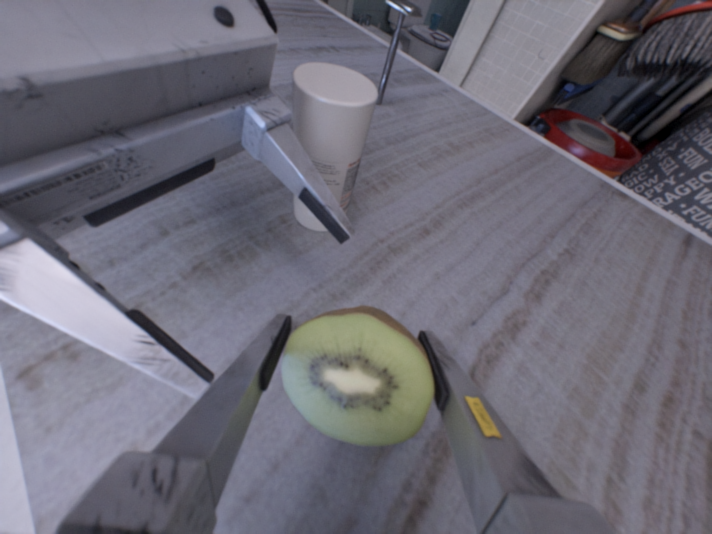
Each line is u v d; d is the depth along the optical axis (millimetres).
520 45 535
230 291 163
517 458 56
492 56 579
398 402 83
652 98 749
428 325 179
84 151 66
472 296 202
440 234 236
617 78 855
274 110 101
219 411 59
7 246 56
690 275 282
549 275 235
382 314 90
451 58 631
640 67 600
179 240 176
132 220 177
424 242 225
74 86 56
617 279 252
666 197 603
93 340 60
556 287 227
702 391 196
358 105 123
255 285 168
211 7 77
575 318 211
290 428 129
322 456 125
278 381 139
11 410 112
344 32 528
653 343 213
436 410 148
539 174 346
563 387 173
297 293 171
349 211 228
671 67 584
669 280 269
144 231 174
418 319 180
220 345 144
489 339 182
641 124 923
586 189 350
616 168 598
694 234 341
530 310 206
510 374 170
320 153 143
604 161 586
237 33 79
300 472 120
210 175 217
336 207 111
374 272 195
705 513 147
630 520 137
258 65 91
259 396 78
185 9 72
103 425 115
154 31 65
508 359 176
